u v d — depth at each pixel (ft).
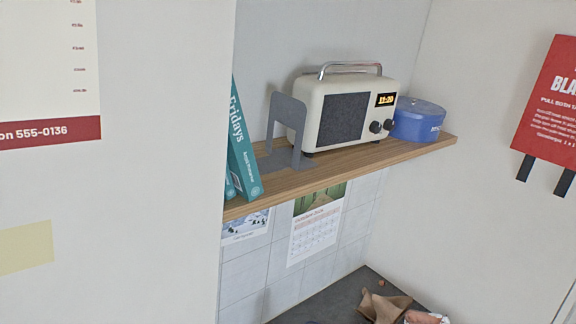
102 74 0.869
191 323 1.408
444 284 3.925
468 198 3.566
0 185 0.822
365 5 2.925
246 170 1.847
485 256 3.551
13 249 0.889
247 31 2.320
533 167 3.116
